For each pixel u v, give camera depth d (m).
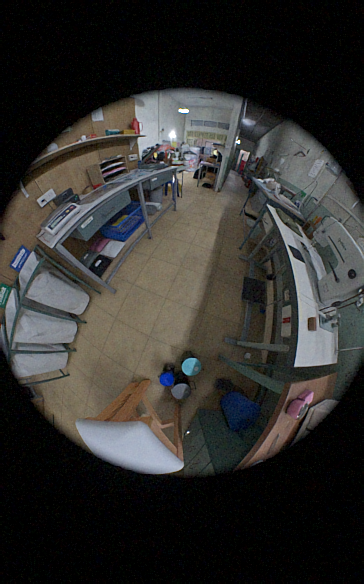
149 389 0.644
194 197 2.056
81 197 0.532
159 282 1.090
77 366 0.600
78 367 0.599
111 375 0.650
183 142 3.539
